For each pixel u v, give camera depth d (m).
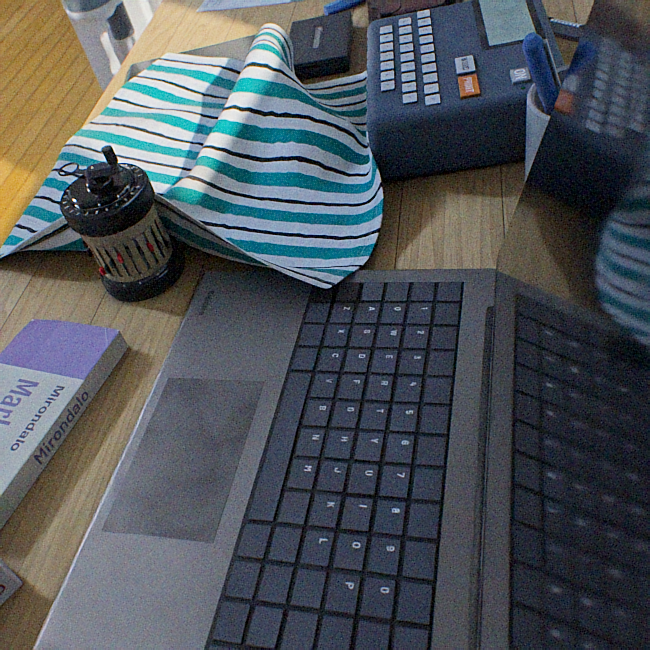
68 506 0.406
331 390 0.404
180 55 0.778
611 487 0.178
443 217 0.512
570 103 0.319
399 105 0.523
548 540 0.220
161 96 0.732
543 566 0.220
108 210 0.465
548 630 0.205
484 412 0.365
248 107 0.600
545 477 0.237
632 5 0.253
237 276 0.494
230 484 0.376
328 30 0.726
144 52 0.833
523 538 0.249
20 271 0.579
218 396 0.420
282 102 0.592
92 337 0.477
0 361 0.480
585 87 0.297
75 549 0.386
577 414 0.216
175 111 0.698
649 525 0.153
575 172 0.282
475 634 0.292
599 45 0.289
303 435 0.386
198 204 0.571
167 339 0.485
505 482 0.292
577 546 0.194
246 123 0.600
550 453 0.236
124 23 1.239
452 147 0.525
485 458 0.346
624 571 0.161
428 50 0.567
